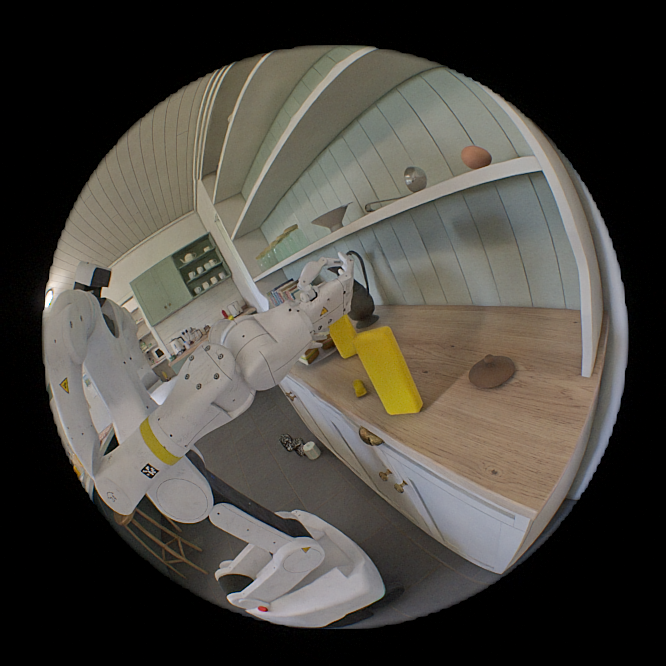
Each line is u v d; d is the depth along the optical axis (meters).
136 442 0.309
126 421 0.444
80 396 0.270
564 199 0.204
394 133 0.567
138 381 0.523
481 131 0.383
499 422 0.350
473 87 0.281
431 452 0.376
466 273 0.680
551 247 0.422
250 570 0.711
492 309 0.648
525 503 0.213
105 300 0.475
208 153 1.250
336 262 0.451
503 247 0.537
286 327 0.395
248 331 0.388
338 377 0.745
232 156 1.053
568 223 0.221
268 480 1.827
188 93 0.919
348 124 0.651
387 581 0.805
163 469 0.326
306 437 2.132
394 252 0.875
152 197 2.294
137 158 1.364
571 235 0.228
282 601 0.558
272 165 0.749
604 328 0.324
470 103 0.340
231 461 2.262
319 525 0.931
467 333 0.615
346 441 1.067
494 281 0.615
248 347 0.372
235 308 3.688
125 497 0.274
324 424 1.277
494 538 0.405
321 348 0.987
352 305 0.957
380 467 0.850
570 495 0.595
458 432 0.381
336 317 0.478
